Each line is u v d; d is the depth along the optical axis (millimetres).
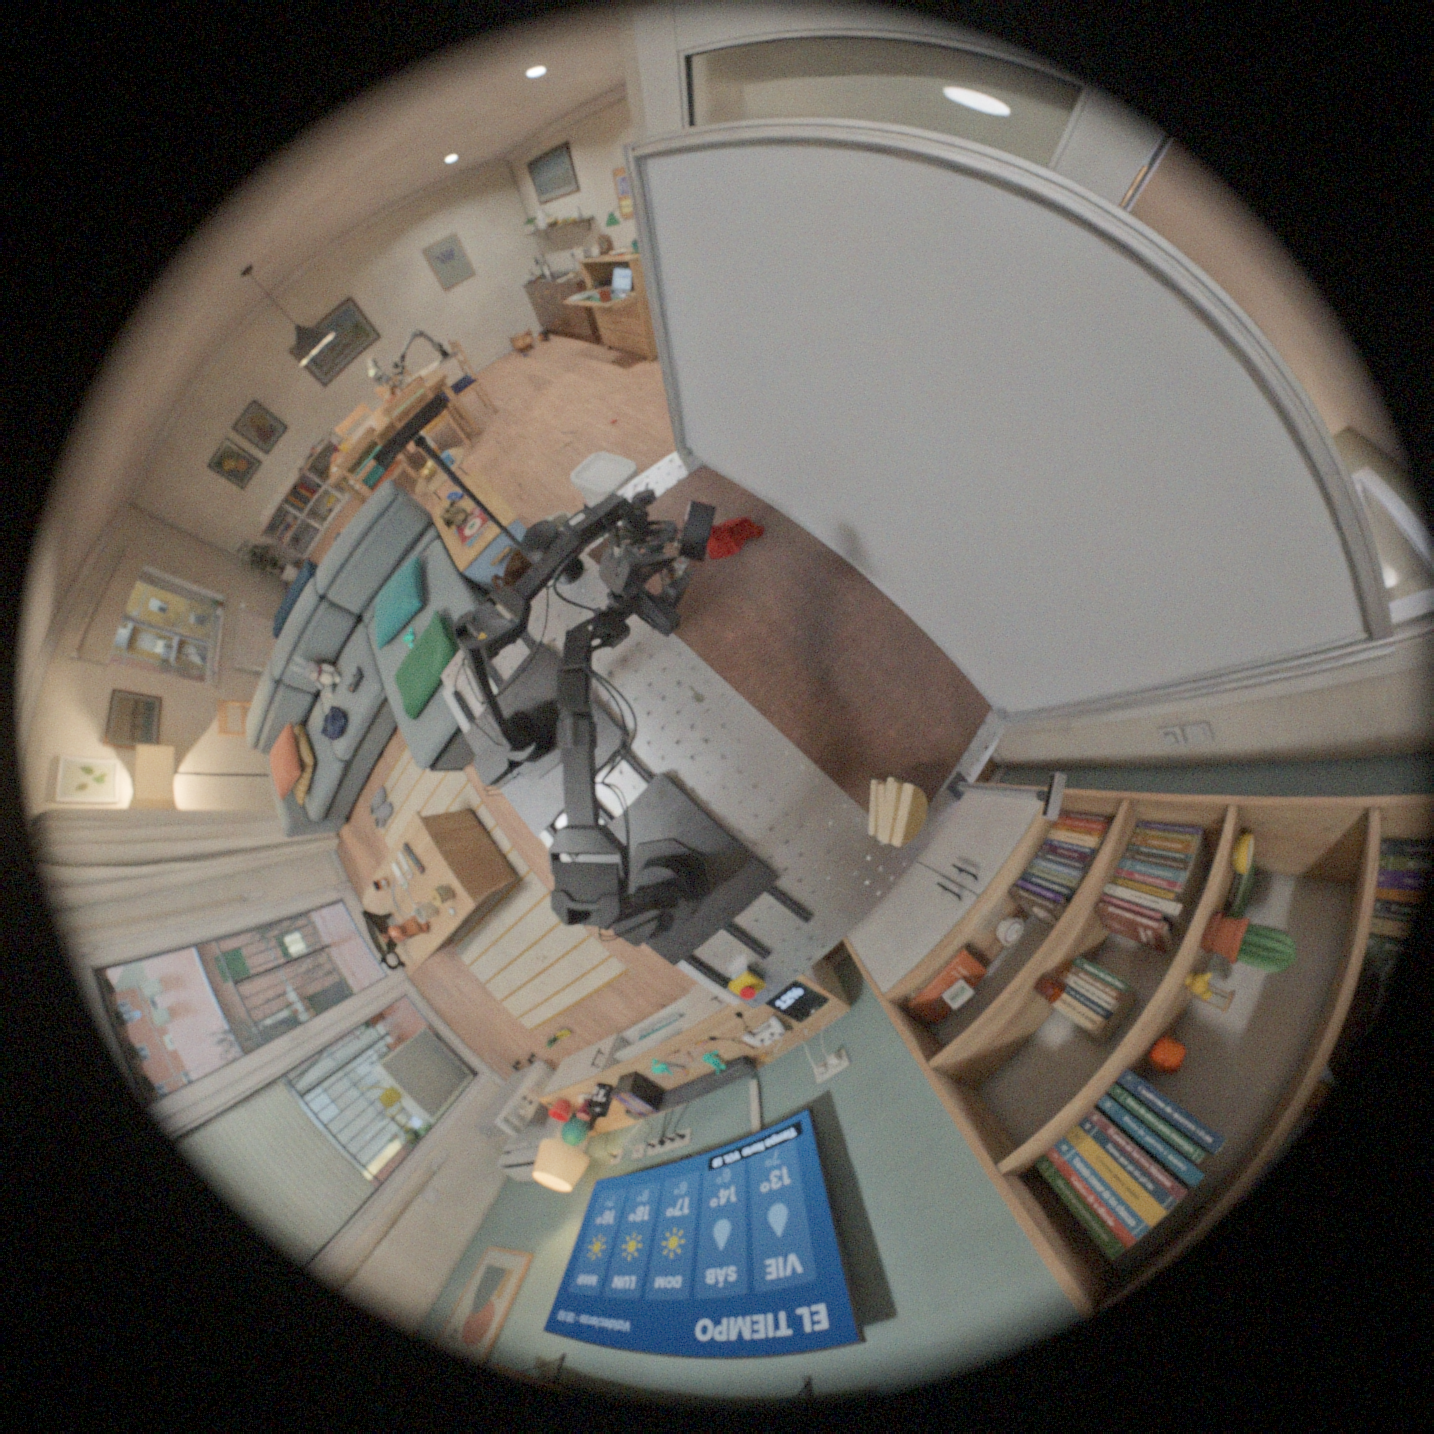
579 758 377
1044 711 619
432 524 1403
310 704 1135
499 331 2020
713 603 846
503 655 831
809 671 817
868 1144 367
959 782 756
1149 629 281
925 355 279
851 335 320
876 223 127
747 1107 717
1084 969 358
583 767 375
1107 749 765
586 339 2295
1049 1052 295
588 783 370
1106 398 141
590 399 2013
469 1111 721
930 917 835
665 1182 391
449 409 1657
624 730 385
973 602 629
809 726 796
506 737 598
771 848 752
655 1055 881
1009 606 546
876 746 787
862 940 996
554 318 2020
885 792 712
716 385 605
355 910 1238
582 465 1317
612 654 828
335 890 1179
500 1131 584
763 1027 904
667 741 793
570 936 1383
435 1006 1221
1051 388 190
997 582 532
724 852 726
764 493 896
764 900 730
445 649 1113
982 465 371
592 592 857
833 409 489
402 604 1118
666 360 573
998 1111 253
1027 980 406
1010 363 204
